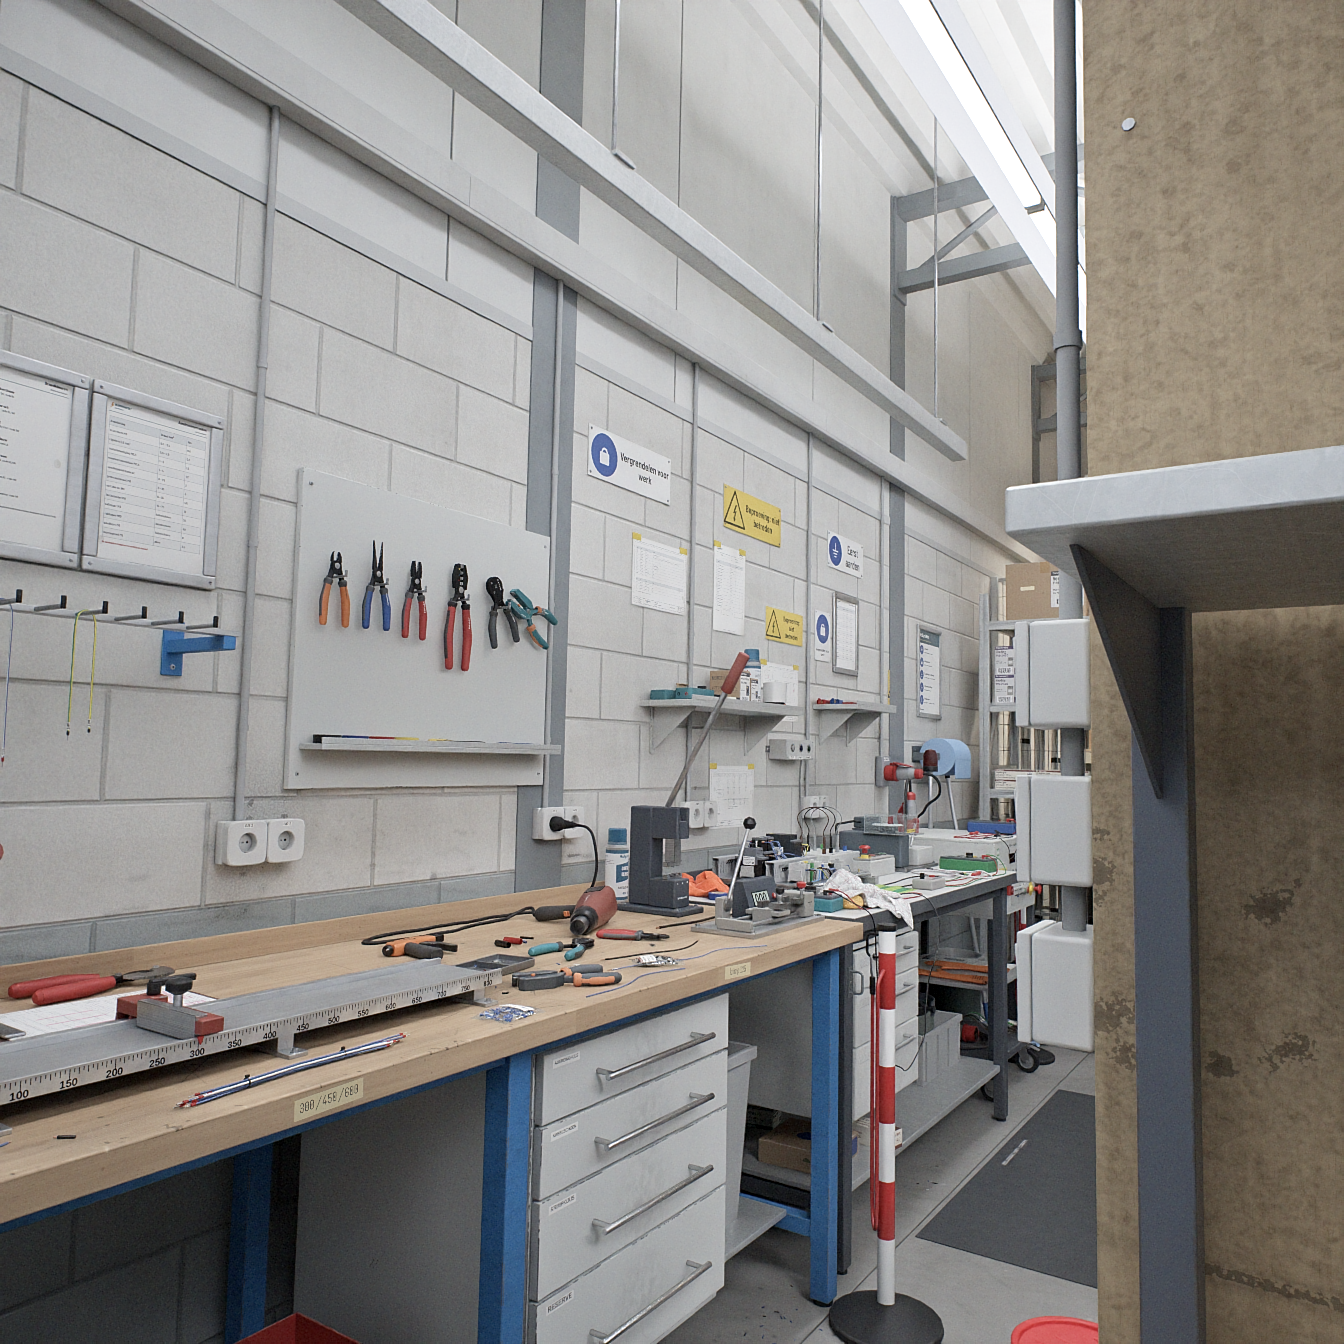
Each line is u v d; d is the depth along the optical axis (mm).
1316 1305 580
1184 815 586
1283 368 624
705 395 3503
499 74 1909
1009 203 3838
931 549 5303
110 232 1838
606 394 3040
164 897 1886
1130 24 690
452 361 2525
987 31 3968
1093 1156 3462
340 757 2196
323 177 2223
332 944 2145
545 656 2754
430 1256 1774
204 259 1987
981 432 6063
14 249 1705
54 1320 1710
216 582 1989
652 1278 1905
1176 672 594
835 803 4266
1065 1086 4225
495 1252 1573
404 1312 1798
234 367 2034
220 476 1989
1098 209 692
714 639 3508
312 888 2150
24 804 1694
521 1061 1608
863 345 4642
